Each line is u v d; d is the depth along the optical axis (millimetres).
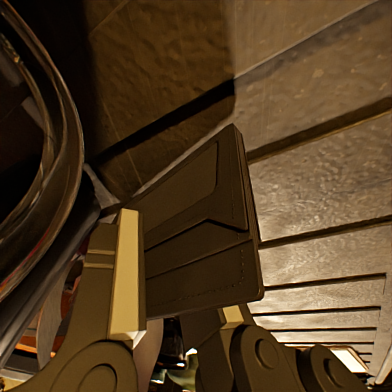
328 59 71
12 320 74
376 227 122
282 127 90
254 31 65
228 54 71
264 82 78
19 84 89
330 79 75
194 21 65
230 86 81
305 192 109
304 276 180
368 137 85
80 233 112
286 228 137
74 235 107
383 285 169
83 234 116
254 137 95
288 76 76
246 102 84
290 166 99
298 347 343
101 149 105
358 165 95
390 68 71
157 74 78
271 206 119
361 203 115
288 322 261
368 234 127
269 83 78
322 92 78
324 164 96
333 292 188
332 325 262
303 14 61
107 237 54
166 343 234
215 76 76
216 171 68
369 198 111
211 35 67
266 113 86
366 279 167
